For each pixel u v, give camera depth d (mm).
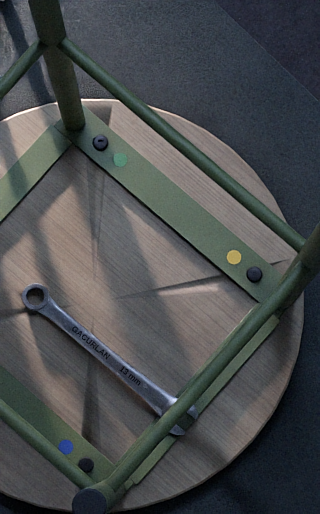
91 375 1268
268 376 1267
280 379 1267
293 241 1005
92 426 1262
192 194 1288
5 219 1285
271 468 1275
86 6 1328
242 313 1274
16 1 1329
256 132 1313
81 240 1283
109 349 1263
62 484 1256
